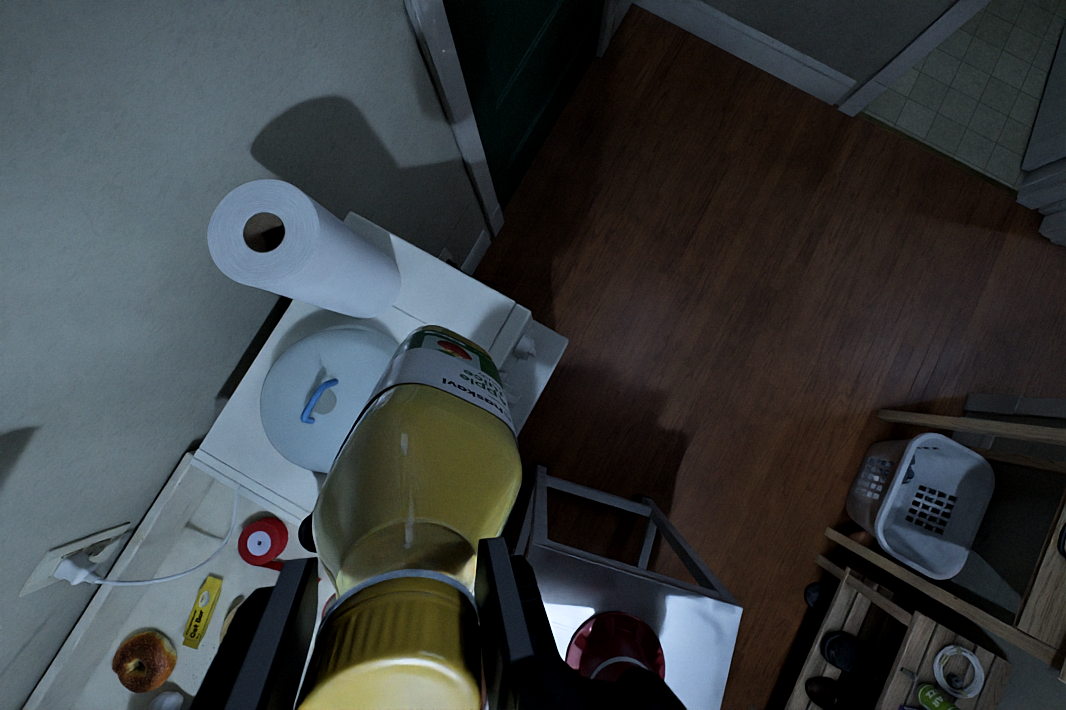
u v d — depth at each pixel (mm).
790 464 1692
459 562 128
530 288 1751
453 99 915
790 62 1787
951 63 1907
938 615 1456
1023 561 1317
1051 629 943
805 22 1628
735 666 1604
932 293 1784
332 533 131
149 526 688
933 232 1815
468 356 251
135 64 396
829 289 1777
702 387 1720
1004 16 1939
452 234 1358
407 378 178
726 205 1809
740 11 1715
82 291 452
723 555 1648
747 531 1660
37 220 387
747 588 1636
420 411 153
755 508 1670
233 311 663
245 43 477
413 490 128
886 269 1792
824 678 1436
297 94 572
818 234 1803
